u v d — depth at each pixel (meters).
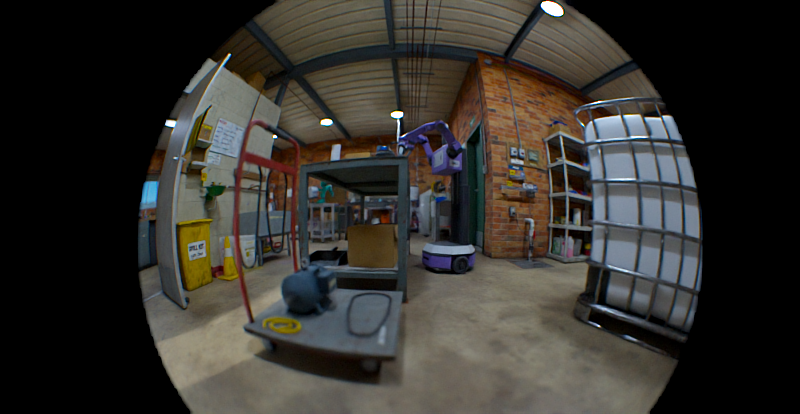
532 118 2.364
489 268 2.091
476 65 2.337
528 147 2.417
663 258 0.329
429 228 5.753
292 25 0.851
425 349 0.755
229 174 1.585
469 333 0.870
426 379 0.575
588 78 1.657
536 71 2.203
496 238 2.591
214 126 0.980
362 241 1.280
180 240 0.660
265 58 1.344
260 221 1.821
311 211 4.055
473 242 3.834
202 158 0.968
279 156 6.375
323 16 0.952
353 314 0.761
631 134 0.395
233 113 1.239
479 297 1.308
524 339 0.765
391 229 1.271
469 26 1.512
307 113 4.189
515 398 0.437
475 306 1.169
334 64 2.207
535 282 1.555
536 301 1.166
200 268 0.939
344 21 1.244
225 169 1.479
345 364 0.621
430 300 1.276
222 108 0.970
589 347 0.569
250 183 2.096
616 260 0.632
